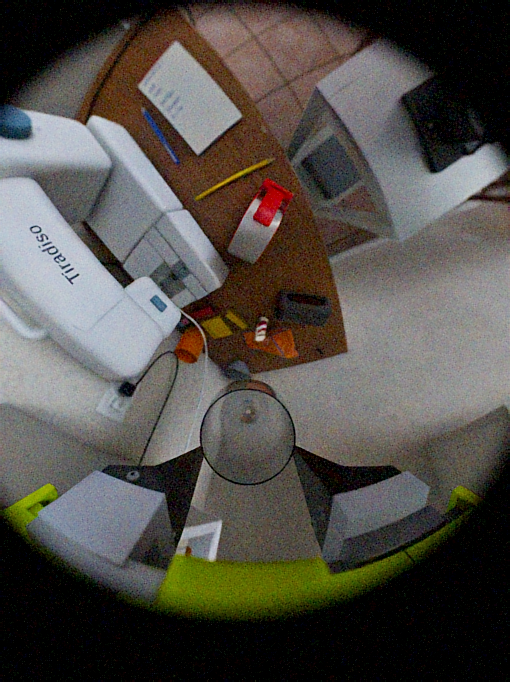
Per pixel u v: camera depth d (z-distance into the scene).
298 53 0.260
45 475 0.055
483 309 0.208
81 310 0.107
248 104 0.144
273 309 0.400
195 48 0.084
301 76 0.339
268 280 0.349
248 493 0.296
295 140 0.283
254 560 0.151
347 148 0.169
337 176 0.444
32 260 0.076
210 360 0.619
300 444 0.342
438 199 0.142
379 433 0.250
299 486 0.259
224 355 0.580
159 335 0.178
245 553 0.170
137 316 0.157
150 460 0.276
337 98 0.107
